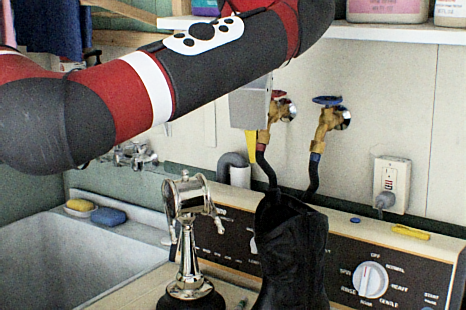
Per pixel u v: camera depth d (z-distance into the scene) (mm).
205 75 704
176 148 1698
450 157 1243
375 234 1212
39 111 605
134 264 1726
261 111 1018
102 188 1935
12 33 1264
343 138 1379
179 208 1140
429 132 1256
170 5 1578
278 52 775
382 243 1200
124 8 1411
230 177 1530
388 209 1312
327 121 1309
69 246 1893
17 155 610
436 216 1291
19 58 696
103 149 654
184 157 1688
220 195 1434
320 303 1062
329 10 839
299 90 1417
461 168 1235
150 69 672
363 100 1327
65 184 2047
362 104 1331
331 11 845
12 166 629
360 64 1311
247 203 1388
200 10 1323
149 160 1743
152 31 1637
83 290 1893
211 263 1423
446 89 1215
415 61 1238
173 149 1706
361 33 1031
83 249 1854
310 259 1014
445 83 1213
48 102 611
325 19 833
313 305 1053
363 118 1337
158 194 1787
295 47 803
